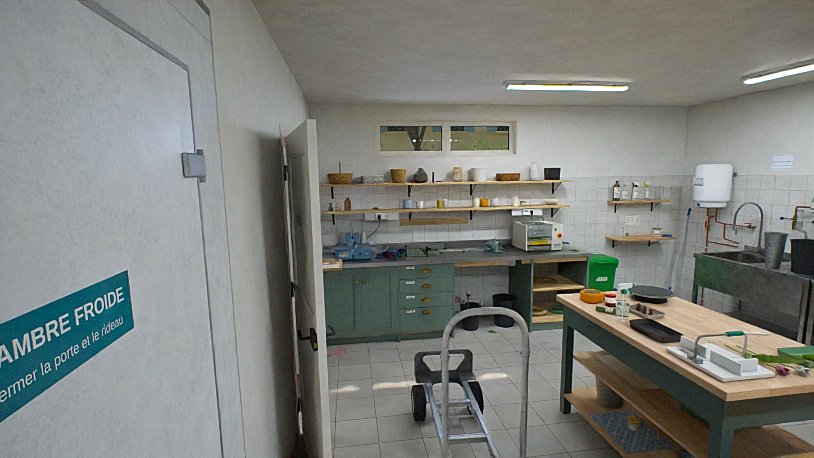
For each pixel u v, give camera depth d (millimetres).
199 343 884
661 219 5420
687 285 5362
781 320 4199
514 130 5034
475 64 3051
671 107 5220
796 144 4001
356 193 4792
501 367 3826
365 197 4813
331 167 4712
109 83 583
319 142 4654
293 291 2745
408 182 4862
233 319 1427
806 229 3938
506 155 4992
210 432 930
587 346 4254
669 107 5216
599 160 5179
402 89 3906
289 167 2524
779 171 4168
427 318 4441
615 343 2431
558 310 4886
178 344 779
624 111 5136
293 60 2867
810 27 2366
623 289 2448
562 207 5192
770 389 1695
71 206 494
